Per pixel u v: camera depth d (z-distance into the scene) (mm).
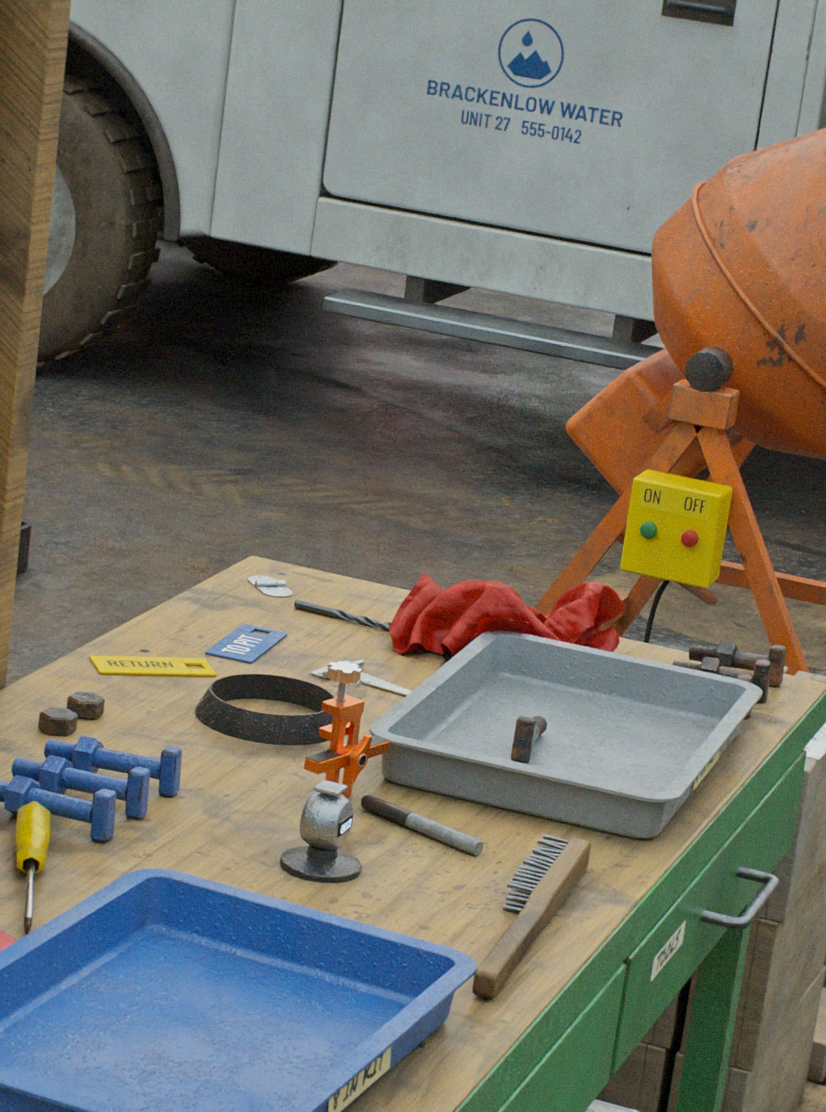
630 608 6065
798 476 8217
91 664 3163
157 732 2986
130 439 7686
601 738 3123
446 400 8574
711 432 5058
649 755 3090
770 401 5208
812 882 3848
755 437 5342
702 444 5067
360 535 7079
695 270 5232
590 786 2846
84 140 7994
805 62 7329
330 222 7820
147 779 2751
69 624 6151
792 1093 4036
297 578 3563
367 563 6858
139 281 8158
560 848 2748
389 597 3536
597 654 3251
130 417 7911
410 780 2917
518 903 2657
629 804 2852
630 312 7601
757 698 3171
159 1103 2202
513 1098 2408
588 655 3254
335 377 8682
